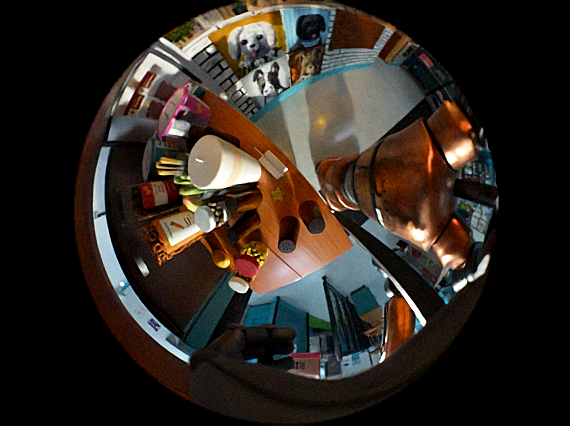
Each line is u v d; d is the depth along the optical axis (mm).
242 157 144
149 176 148
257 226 252
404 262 63
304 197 240
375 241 123
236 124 207
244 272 215
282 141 993
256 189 234
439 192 58
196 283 248
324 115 853
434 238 81
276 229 269
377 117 728
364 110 738
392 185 166
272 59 279
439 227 69
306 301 1621
